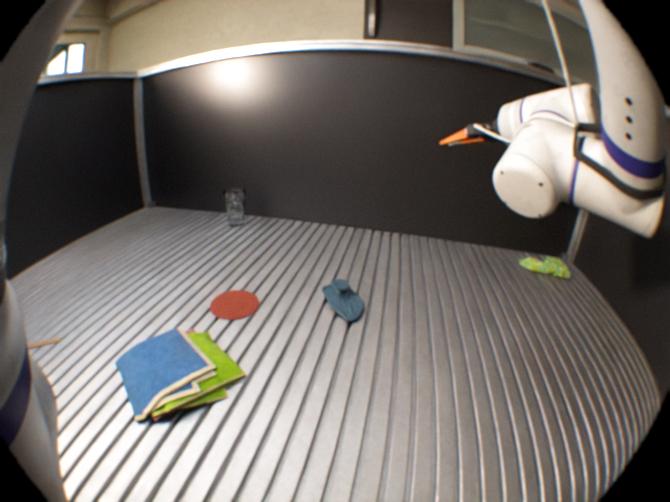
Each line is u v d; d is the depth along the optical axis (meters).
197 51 1.535
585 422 0.291
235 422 0.350
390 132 0.887
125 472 0.239
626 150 0.157
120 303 0.568
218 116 0.998
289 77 0.883
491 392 0.395
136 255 0.788
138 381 0.358
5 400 0.057
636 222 0.200
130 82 0.958
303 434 0.343
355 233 1.005
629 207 0.199
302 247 0.894
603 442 0.234
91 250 0.801
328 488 0.279
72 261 0.722
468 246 0.944
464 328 0.551
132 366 0.380
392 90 0.828
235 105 0.966
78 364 0.383
